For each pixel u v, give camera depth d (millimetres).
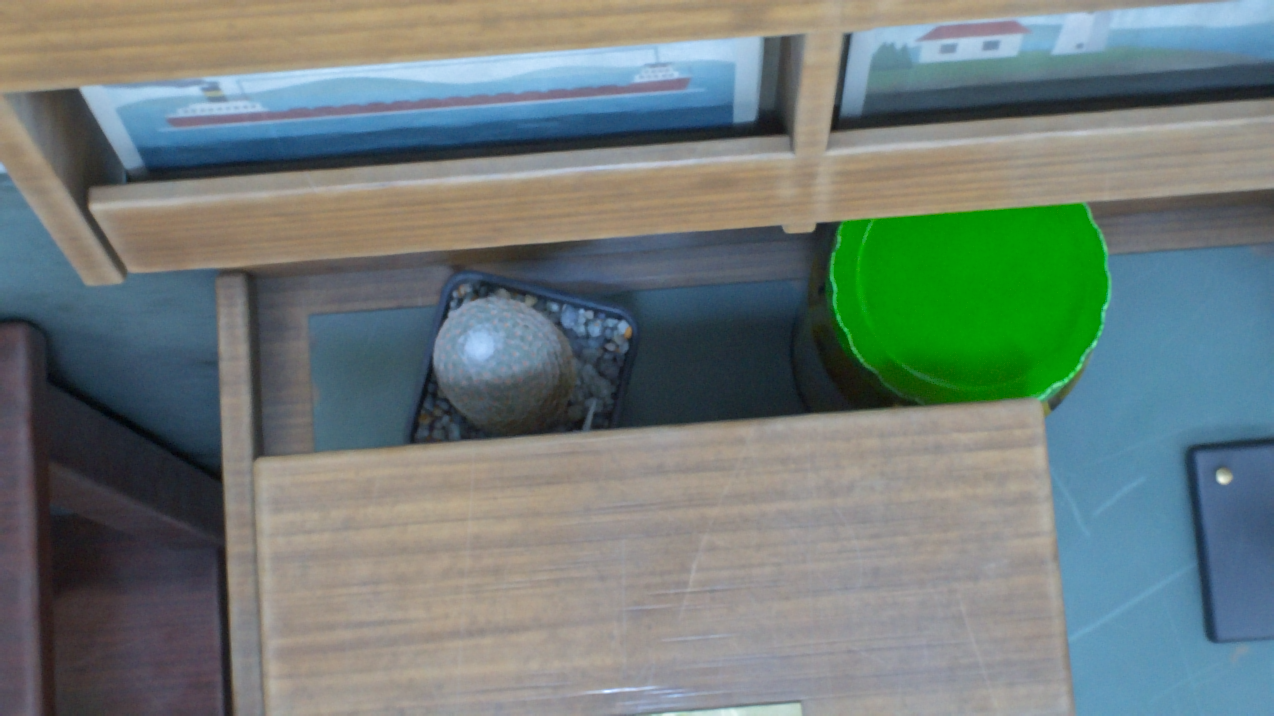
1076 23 484
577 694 570
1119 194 528
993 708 569
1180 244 817
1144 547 796
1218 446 793
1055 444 803
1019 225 665
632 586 575
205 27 367
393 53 380
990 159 503
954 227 665
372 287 815
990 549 577
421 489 580
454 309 747
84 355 1016
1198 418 804
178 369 1070
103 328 958
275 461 581
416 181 493
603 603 575
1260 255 815
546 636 573
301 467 581
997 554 576
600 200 509
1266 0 480
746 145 495
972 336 659
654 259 816
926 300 661
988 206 529
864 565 576
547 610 574
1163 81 513
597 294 813
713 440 582
